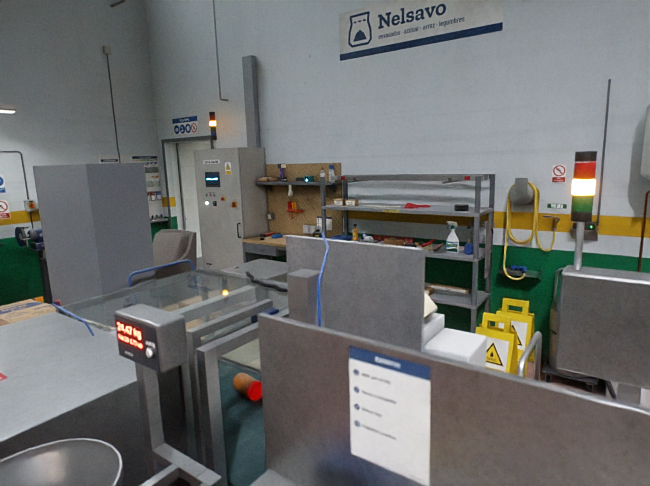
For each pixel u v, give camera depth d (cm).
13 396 120.5
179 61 588.0
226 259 530.1
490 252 380.1
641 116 309.0
